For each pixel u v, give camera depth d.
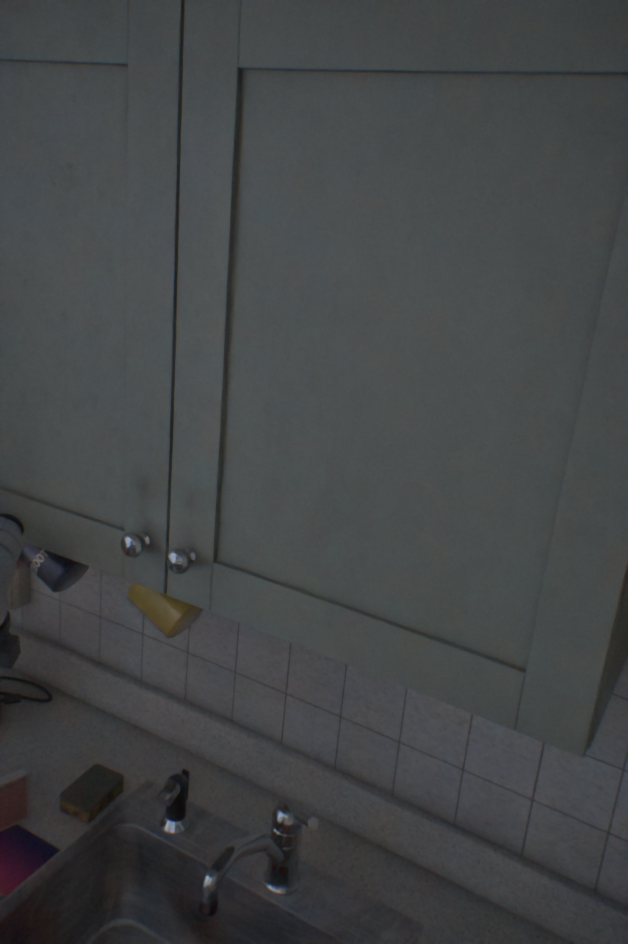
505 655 0.858
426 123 0.766
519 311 0.764
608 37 0.672
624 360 0.723
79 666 1.660
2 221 1.063
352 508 0.907
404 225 0.799
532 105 0.718
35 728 1.590
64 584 1.371
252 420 0.945
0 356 1.128
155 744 1.573
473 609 0.863
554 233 0.733
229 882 1.295
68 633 1.684
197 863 1.322
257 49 0.823
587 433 0.753
